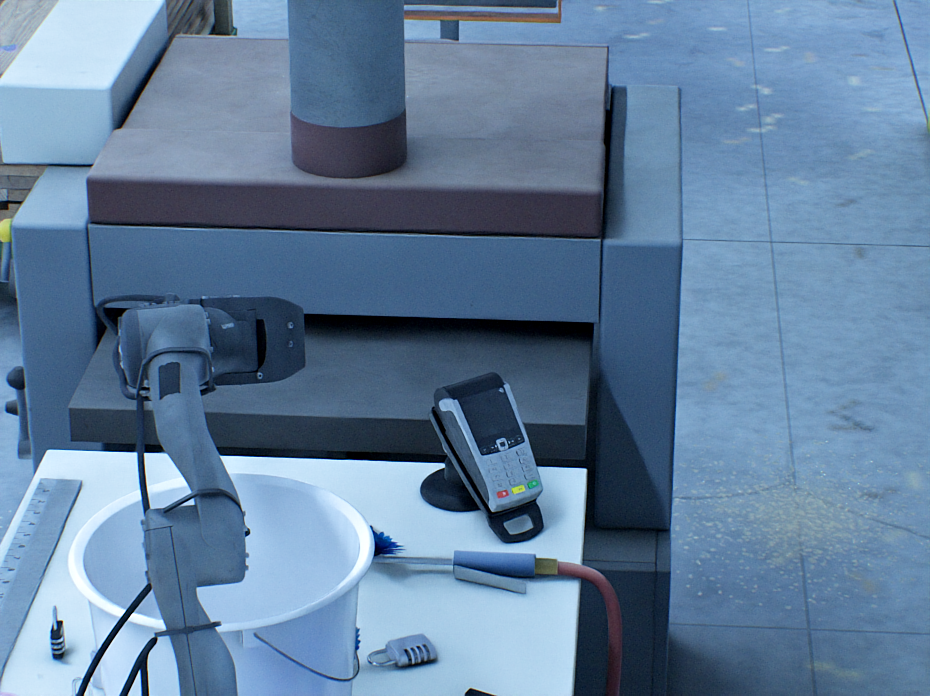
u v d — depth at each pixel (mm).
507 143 3152
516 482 2675
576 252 3046
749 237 5637
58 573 2625
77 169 3260
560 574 2609
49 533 2692
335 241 3065
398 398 2981
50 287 3126
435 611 2554
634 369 3113
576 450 2934
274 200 3047
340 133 3014
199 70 3447
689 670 3985
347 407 2959
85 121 3235
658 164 3273
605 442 3164
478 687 2424
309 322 3182
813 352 5077
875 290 5363
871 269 5468
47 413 3209
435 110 3295
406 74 3430
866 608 4159
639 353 3103
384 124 3029
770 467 4619
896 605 4167
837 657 4020
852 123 6326
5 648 2479
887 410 4835
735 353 5073
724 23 7089
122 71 3285
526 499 2684
